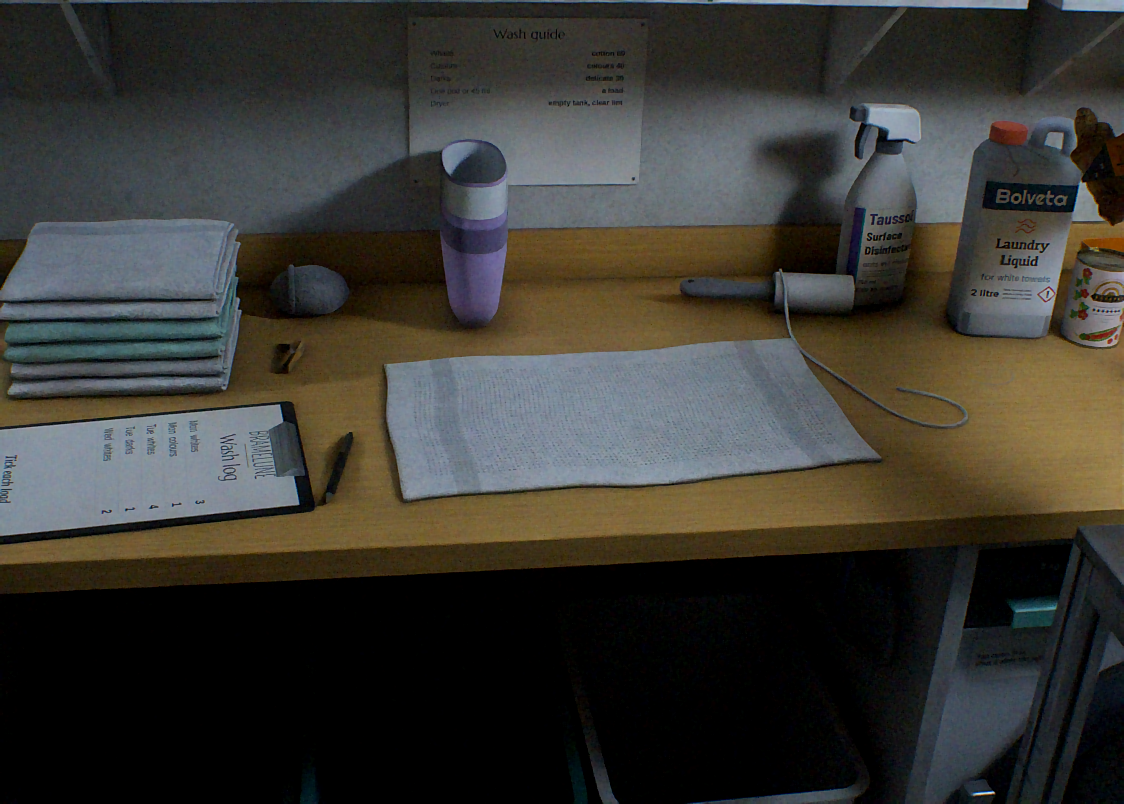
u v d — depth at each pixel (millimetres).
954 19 1795
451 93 1744
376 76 1726
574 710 1842
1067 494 1419
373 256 1819
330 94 1728
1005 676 1560
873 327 1772
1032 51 1810
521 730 1985
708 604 1945
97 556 1260
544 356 1651
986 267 1709
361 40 1702
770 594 1947
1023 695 1579
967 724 1587
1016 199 1667
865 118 1718
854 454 1467
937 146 1877
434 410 1524
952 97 1846
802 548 1364
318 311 1723
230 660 1873
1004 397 1610
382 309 1767
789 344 1705
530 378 1601
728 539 1346
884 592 1550
